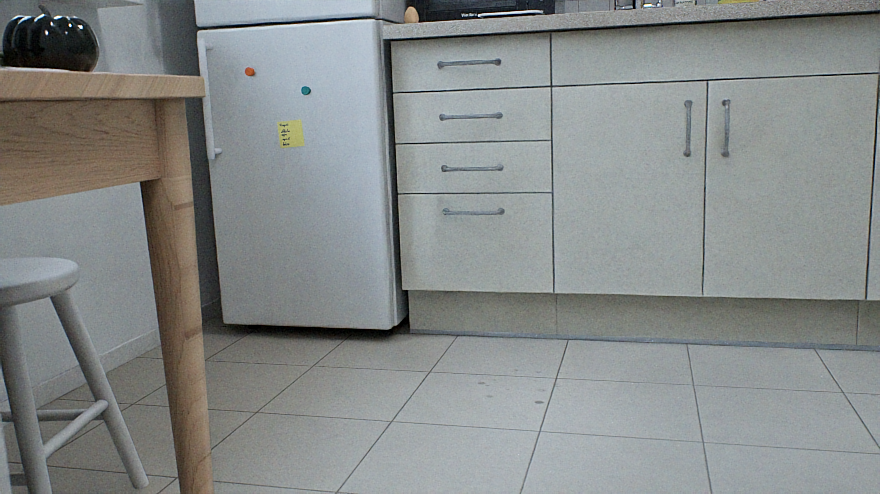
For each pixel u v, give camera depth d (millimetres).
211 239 2712
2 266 1357
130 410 1892
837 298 2061
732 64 2020
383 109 2250
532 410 1800
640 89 2085
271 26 2251
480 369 2087
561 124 2152
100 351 2162
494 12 2335
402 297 2444
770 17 1964
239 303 2438
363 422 1769
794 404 1779
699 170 2087
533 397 1878
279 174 2325
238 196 2371
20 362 1201
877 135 1968
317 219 2322
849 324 2127
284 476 1524
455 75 2198
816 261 2057
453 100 2212
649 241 2152
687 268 2141
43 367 1957
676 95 2066
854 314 2119
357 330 2489
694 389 1891
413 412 1815
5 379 1195
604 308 2282
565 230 2203
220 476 1534
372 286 2319
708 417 1725
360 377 2060
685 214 2116
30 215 1911
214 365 2201
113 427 1449
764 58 1999
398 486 1468
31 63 1028
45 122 903
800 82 1989
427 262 2319
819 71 1974
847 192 2009
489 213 2203
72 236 2052
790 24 1970
